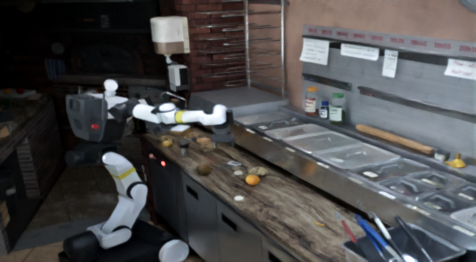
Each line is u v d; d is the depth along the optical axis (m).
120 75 4.535
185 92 3.906
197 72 3.688
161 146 3.355
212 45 3.664
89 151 2.985
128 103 2.846
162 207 3.674
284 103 3.384
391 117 2.620
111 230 3.268
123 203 3.328
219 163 3.016
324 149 2.574
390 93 2.566
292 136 2.797
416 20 2.336
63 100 4.967
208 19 3.586
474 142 2.214
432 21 2.260
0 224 3.484
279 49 3.385
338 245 2.065
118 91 4.731
